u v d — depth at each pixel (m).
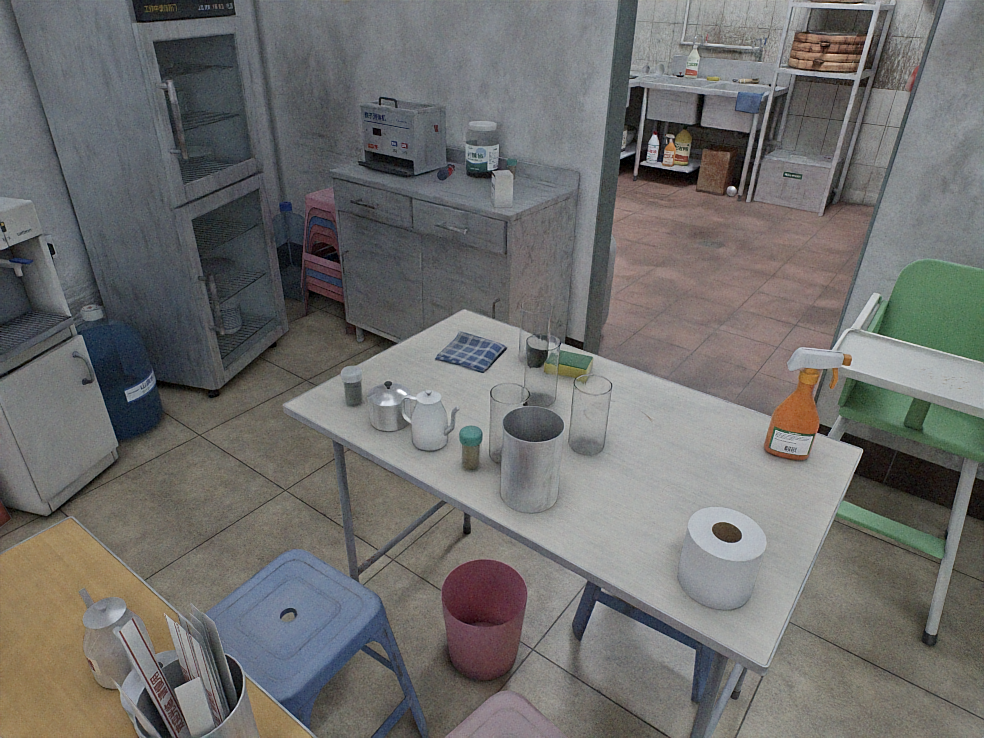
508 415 1.109
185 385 2.770
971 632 1.791
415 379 1.478
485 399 1.415
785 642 1.751
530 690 1.617
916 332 1.831
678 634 1.565
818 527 1.102
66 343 2.024
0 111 2.110
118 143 2.188
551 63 2.439
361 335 3.117
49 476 2.032
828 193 4.929
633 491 1.170
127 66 2.045
